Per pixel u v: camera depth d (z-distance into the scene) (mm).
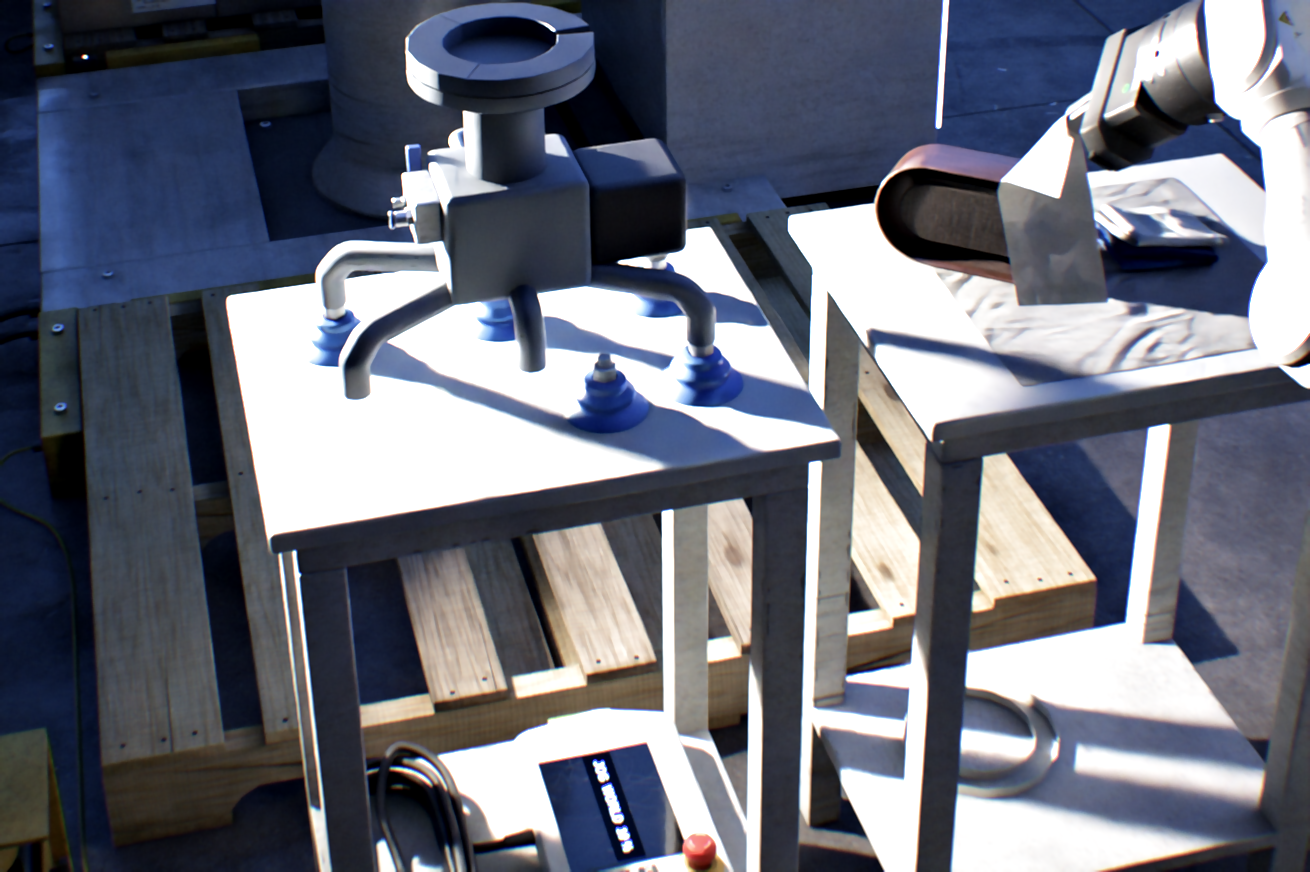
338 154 3731
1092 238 1742
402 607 2758
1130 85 1578
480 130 1716
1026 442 1817
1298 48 1394
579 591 2586
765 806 1939
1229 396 1851
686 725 2279
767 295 3408
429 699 2443
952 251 1994
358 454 1738
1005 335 1876
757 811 1951
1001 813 2168
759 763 1919
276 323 1924
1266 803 2151
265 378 1843
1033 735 2264
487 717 2445
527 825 2168
